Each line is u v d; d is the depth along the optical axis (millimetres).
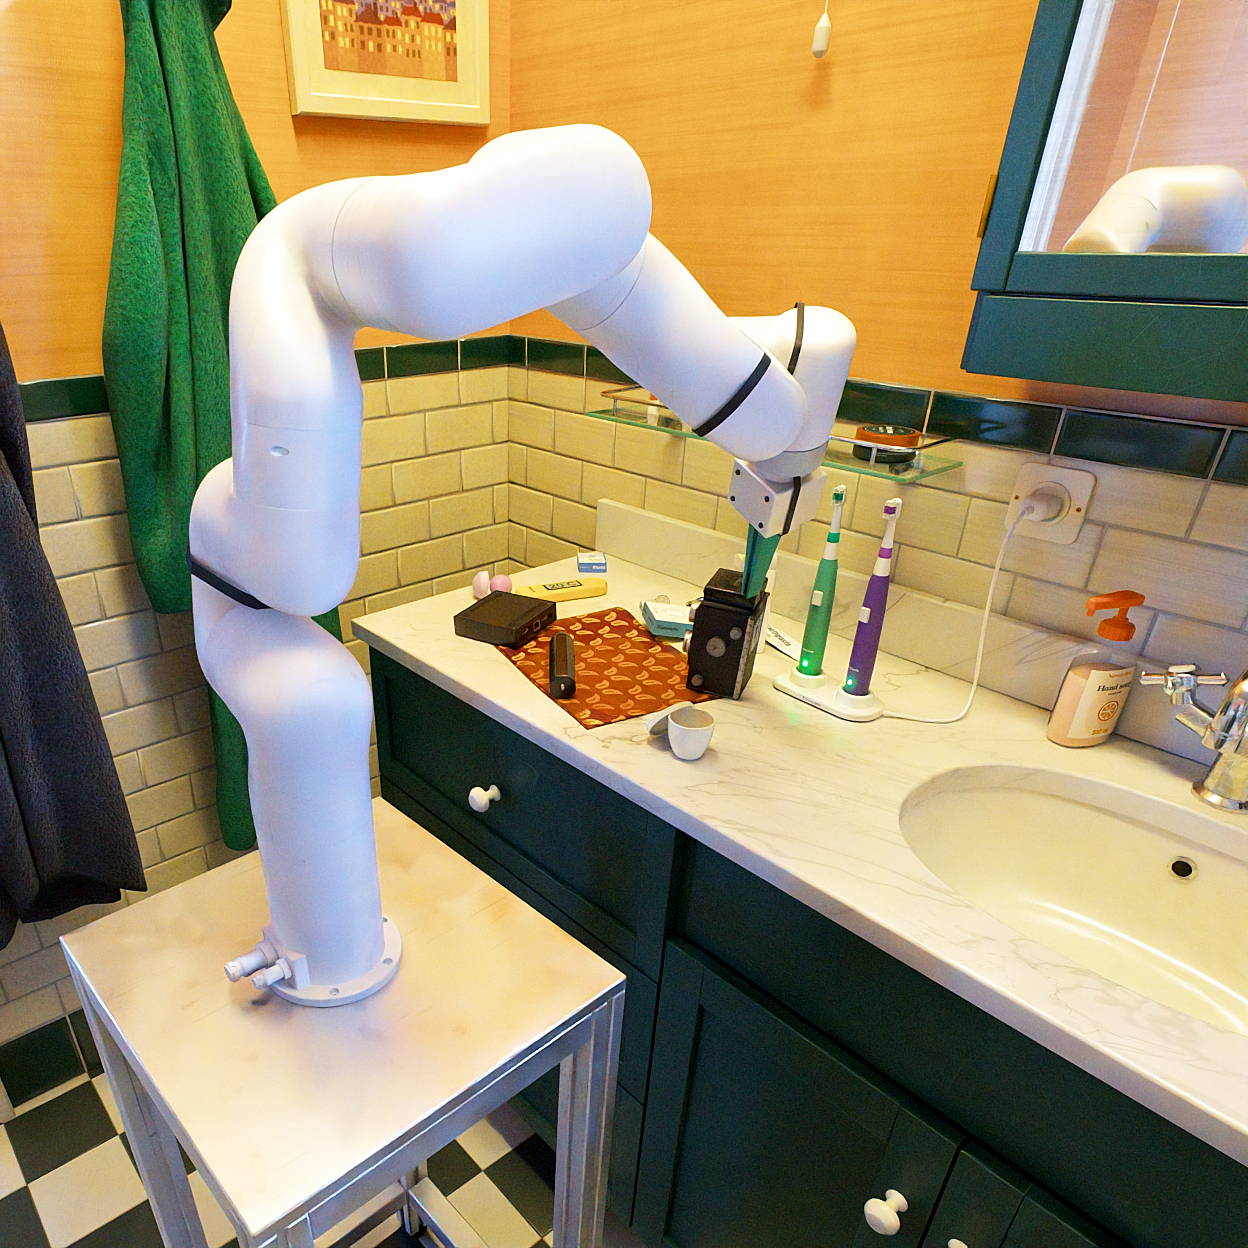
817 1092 913
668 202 1293
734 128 1180
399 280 493
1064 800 977
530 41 1390
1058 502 999
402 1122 664
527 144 549
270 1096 684
